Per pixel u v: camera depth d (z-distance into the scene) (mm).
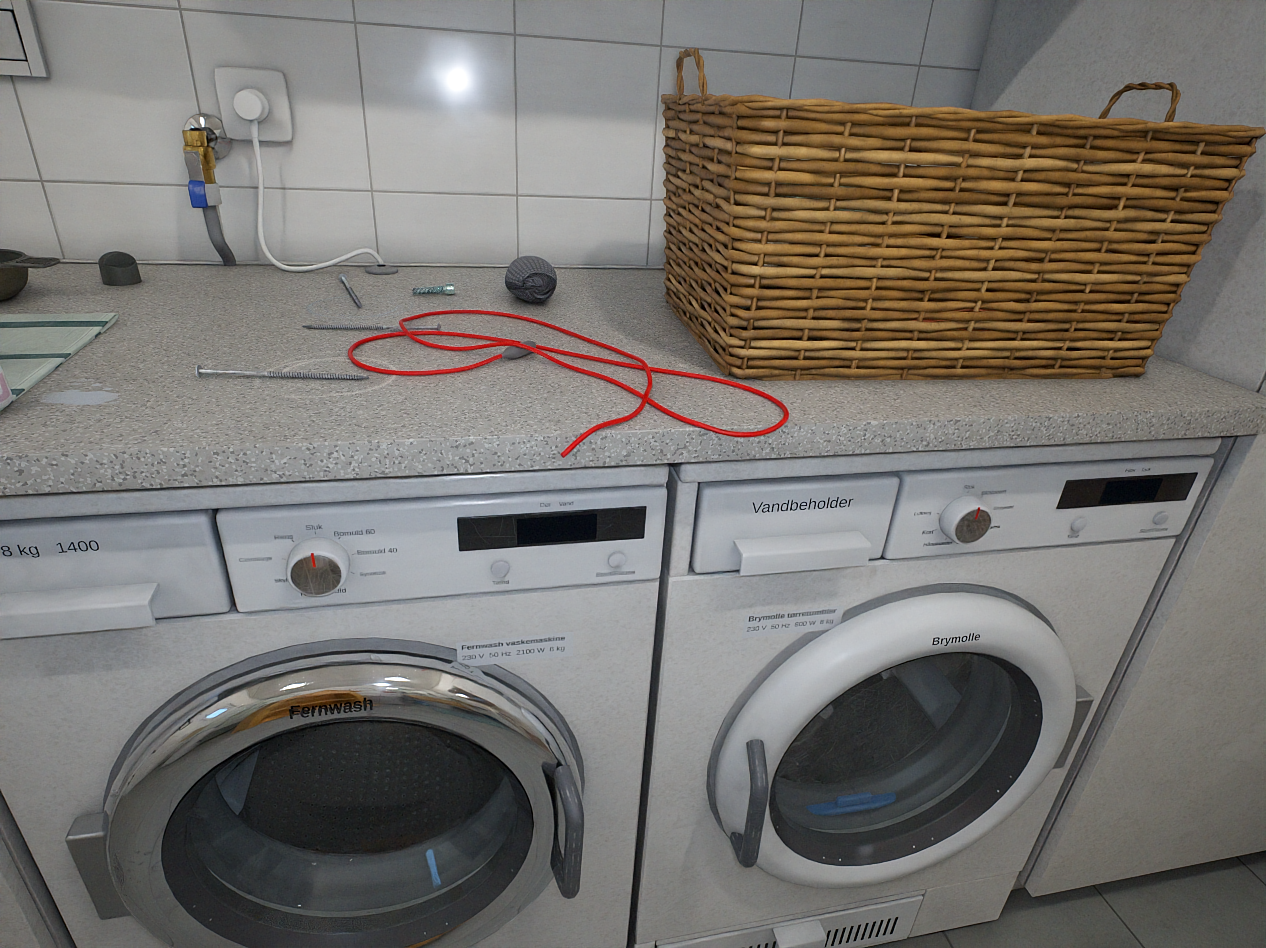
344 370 660
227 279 934
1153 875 1247
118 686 625
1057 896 1204
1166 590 856
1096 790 994
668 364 723
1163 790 1031
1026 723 877
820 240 627
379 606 644
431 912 812
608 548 662
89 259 974
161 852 667
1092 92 919
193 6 882
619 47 997
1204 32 780
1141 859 1110
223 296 860
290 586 612
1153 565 838
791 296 653
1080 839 1045
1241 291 756
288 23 909
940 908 1094
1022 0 1023
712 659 758
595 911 913
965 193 627
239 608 612
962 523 712
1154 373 783
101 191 947
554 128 1026
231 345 705
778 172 593
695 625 732
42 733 630
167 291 867
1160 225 672
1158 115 835
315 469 532
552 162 1046
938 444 642
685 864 908
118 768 670
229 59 913
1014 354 722
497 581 653
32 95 888
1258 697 974
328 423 555
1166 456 764
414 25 937
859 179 608
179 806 649
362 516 596
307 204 1004
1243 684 952
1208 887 1233
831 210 616
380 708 635
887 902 1054
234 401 583
